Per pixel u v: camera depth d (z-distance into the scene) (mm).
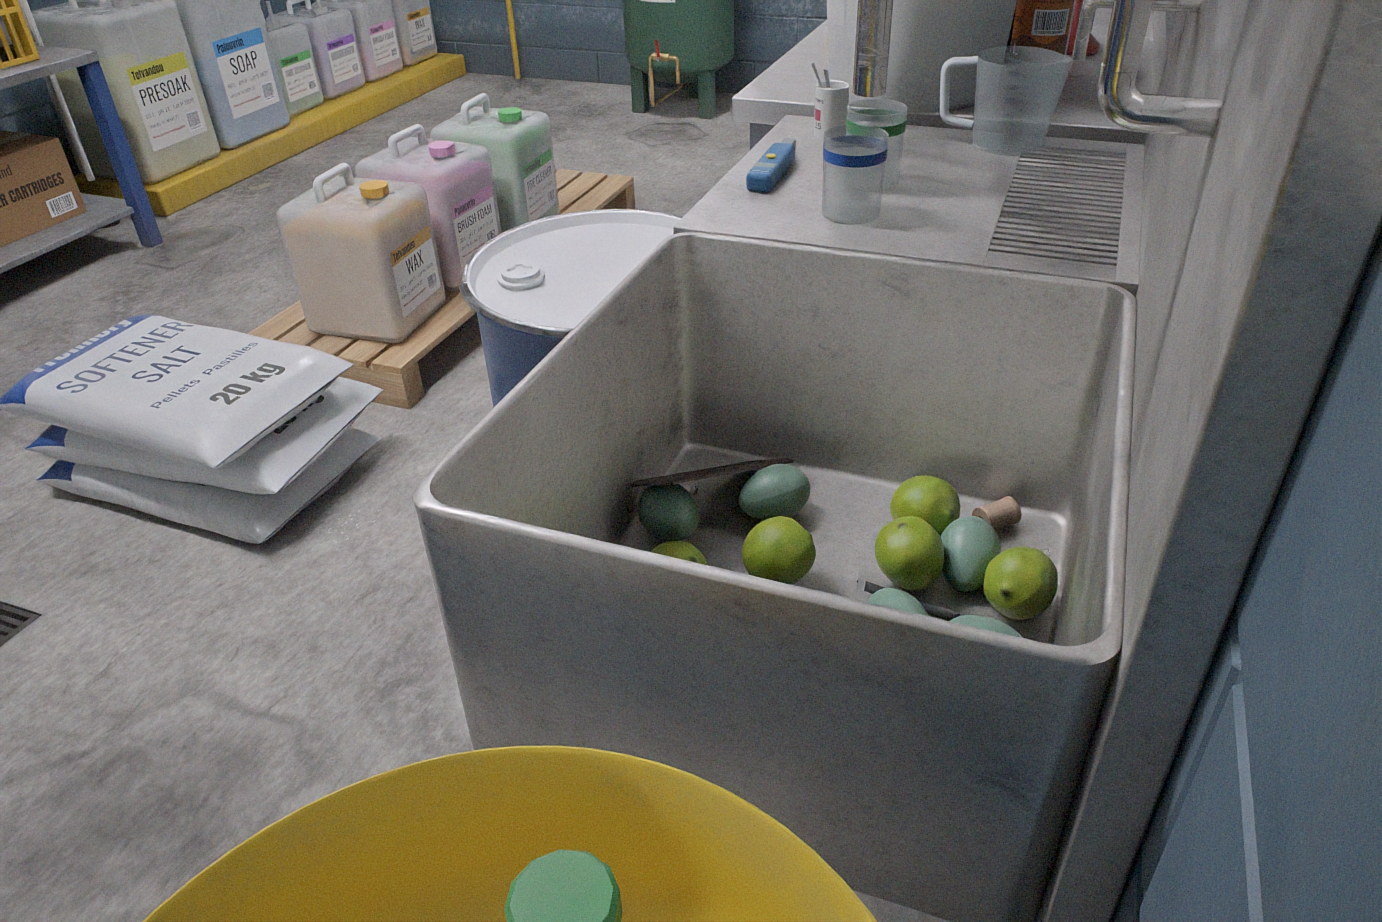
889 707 608
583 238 1549
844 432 1099
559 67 4953
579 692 713
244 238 3398
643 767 379
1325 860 311
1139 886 597
